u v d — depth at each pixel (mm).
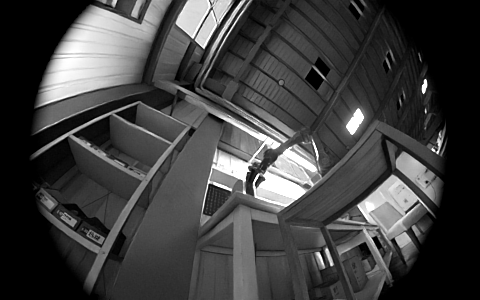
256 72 5137
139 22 648
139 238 320
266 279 758
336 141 7331
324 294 420
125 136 846
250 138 3287
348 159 245
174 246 375
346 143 7513
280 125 4084
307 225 396
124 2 343
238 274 239
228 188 1470
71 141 393
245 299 178
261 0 3237
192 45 1964
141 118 1173
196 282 554
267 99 5753
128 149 921
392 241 752
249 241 324
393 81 4809
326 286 457
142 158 982
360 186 322
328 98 5878
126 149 920
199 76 2220
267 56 4782
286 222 344
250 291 198
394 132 150
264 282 728
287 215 346
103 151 538
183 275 304
